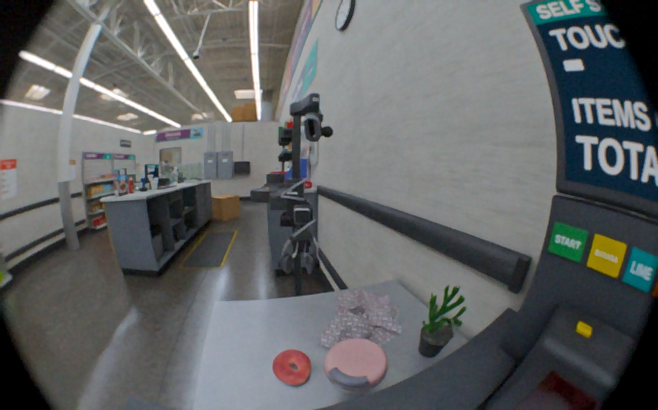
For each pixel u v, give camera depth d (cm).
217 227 354.5
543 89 17.9
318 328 47.8
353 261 116.9
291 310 55.0
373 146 89.8
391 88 70.7
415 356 35.5
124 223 135.1
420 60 51.7
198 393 21.7
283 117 591.9
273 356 36.8
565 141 10.6
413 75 56.9
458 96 41.5
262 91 891.3
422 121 57.4
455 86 41.5
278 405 23.8
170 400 44.8
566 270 11.1
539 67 16.6
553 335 6.9
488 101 32.9
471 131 40.0
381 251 86.7
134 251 142.8
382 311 49.8
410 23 49.8
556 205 13.5
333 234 151.7
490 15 21.1
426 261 59.1
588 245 8.2
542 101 19.2
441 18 36.3
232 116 633.7
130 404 6.4
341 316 52.8
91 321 60.8
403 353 37.1
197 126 581.9
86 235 205.1
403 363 34.0
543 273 14.7
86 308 68.2
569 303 9.3
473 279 40.7
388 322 46.5
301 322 49.9
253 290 168.3
